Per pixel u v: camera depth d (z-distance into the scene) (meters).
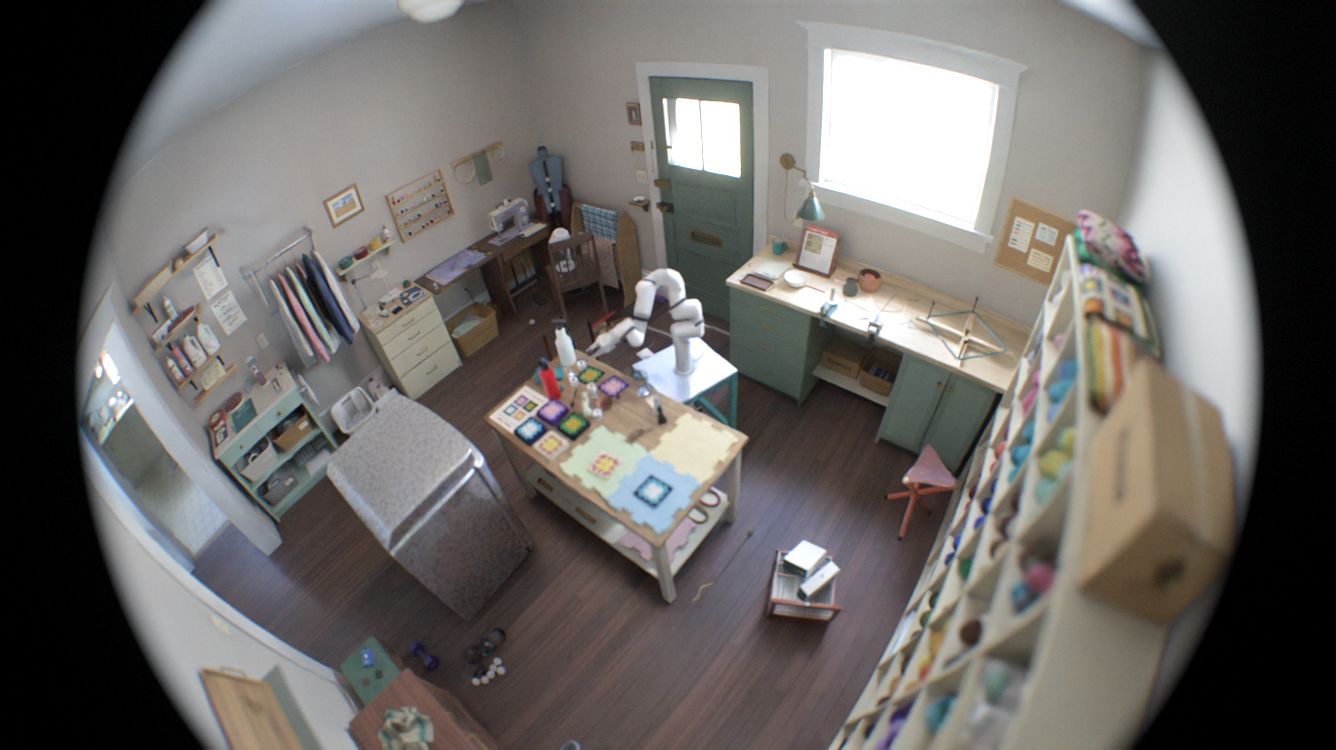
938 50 1.850
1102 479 0.669
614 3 2.833
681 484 2.104
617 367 3.861
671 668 2.170
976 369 2.294
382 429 2.206
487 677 2.122
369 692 1.766
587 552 2.702
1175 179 0.871
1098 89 1.349
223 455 2.329
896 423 2.850
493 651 2.222
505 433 2.416
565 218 4.442
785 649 2.185
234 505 2.321
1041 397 1.347
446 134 3.461
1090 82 1.363
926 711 0.988
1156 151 1.049
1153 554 0.433
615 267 4.317
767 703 1.986
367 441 2.150
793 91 2.568
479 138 3.734
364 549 2.732
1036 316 2.353
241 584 2.418
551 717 1.990
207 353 2.357
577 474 2.185
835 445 3.114
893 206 2.583
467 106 3.490
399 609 2.424
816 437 3.180
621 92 3.351
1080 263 1.292
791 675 2.078
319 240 2.934
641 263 4.451
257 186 2.327
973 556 1.590
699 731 1.913
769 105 2.726
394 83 2.869
